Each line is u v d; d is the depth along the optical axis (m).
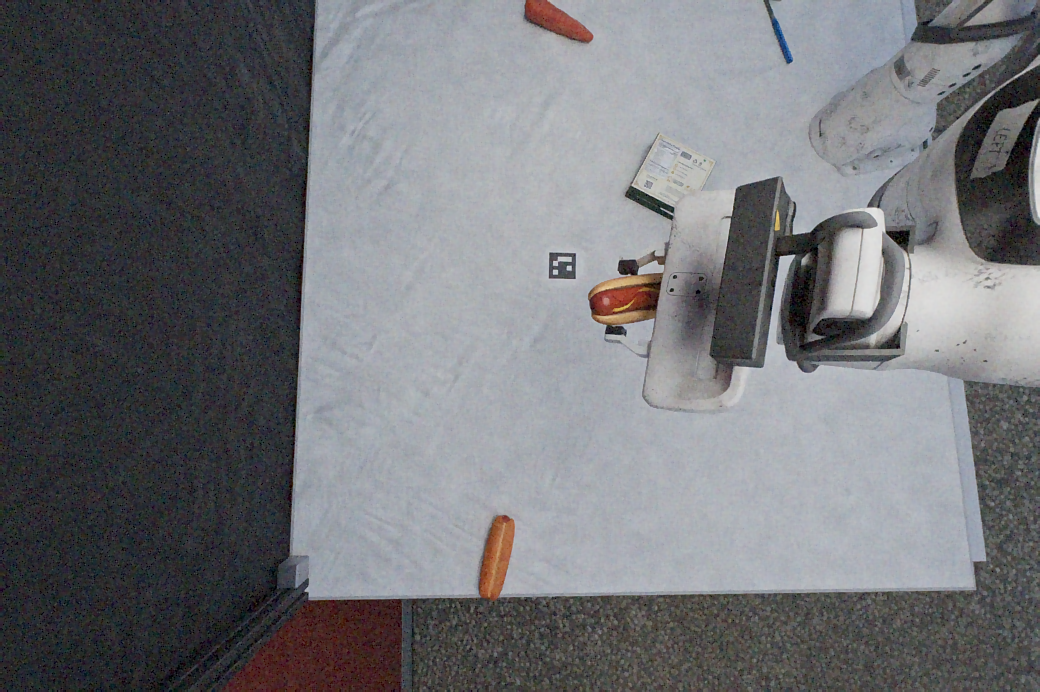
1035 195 0.169
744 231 0.226
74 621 0.329
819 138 0.700
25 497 0.297
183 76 0.446
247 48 0.552
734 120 0.719
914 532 0.646
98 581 0.350
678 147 0.673
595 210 0.700
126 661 0.370
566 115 0.718
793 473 0.654
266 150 0.596
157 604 0.403
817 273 0.216
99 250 0.353
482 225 0.695
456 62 0.728
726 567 0.638
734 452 0.657
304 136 0.703
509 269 0.687
